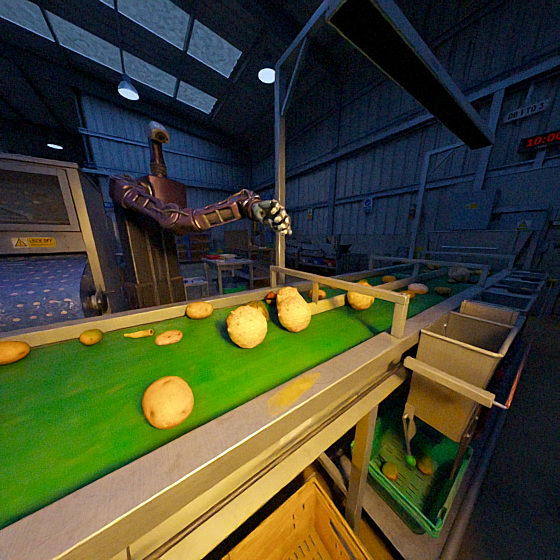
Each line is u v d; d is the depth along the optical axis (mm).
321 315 818
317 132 5845
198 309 749
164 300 1073
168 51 5120
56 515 197
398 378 637
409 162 4024
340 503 847
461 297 896
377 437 891
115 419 354
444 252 1911
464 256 1986
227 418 302
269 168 8184
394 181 4307
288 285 1122
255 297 990
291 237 6431
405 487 770
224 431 282
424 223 3979
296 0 3835
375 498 744
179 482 225
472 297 908
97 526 190
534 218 2722
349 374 400
